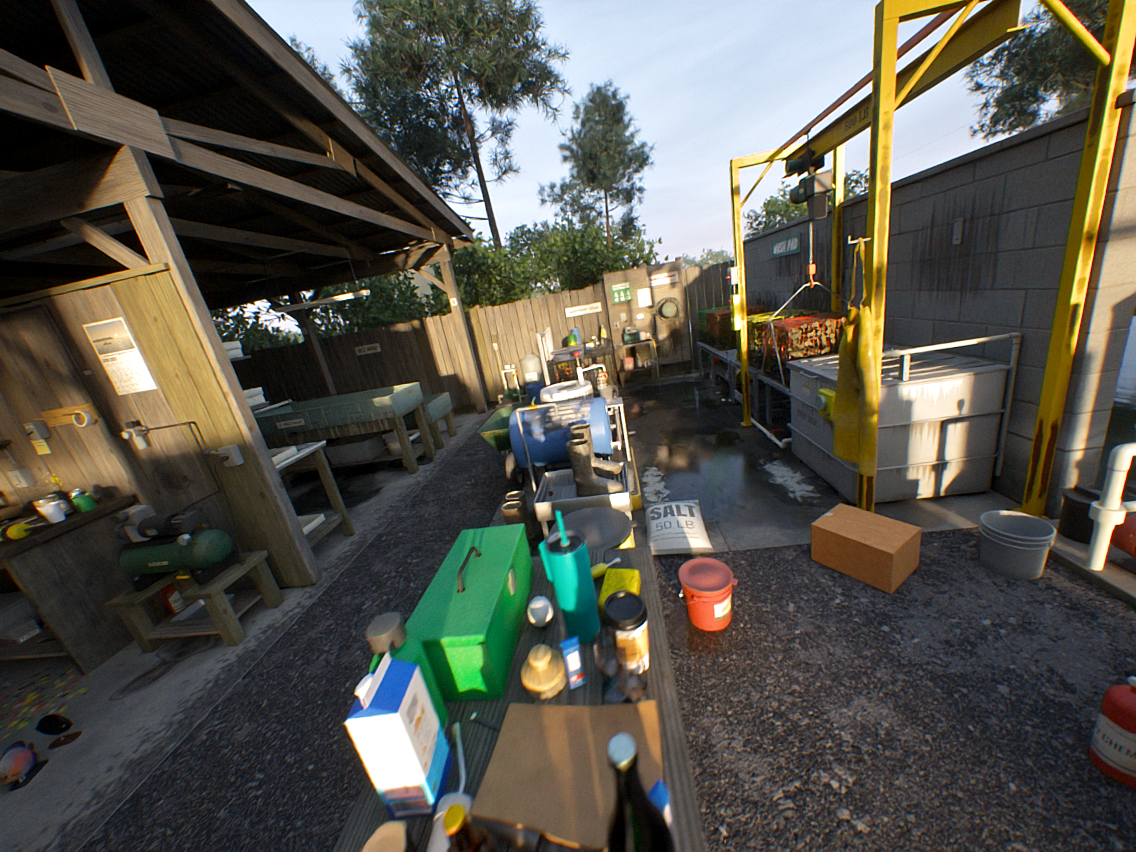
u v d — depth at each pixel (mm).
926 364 2495
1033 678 1450
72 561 2377
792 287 4777
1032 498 2200
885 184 1801
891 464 2441
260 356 7711
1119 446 1627
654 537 2526
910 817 1160
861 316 1945
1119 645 1504
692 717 1532
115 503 2581
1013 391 2285
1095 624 1595
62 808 1632
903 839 1120
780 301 5159
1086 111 1753
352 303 9759
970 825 1123
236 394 2453
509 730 752
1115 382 1938
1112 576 1728
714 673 1684
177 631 2420
